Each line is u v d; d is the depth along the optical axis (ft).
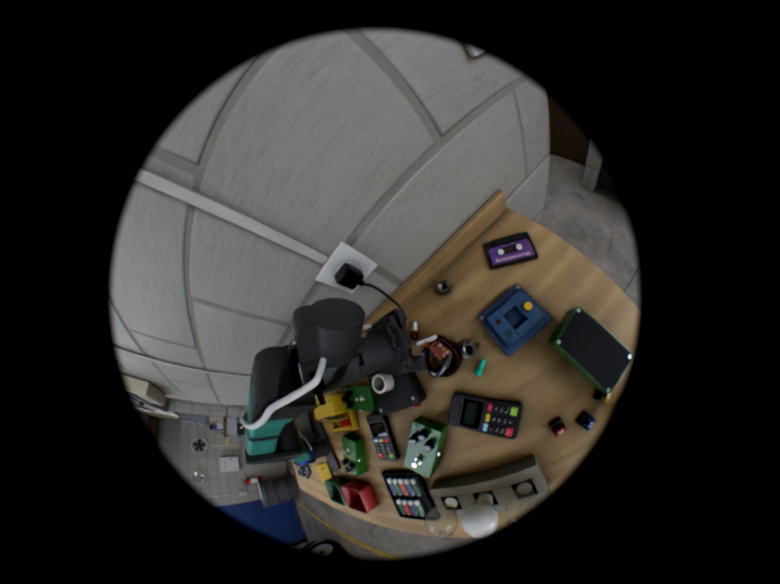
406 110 0.346
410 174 0.567
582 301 0.393
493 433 0.492
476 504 0.249
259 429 0.409
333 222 0.621
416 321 1.135
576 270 0.437
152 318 0.418
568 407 0.299
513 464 0.344
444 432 0.672
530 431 0.388
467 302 0.902
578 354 0.293
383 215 0.680
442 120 0.389
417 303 1.178
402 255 0.917
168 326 0.525
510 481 0.271
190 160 0.197
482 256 0.901
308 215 0.557
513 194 0.804
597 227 1.224
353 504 0.697
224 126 0.191
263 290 0.723
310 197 0.508
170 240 0.311
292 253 0.650
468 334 0.838
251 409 0.345
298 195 0.484
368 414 1.141
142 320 0.368
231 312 0.727
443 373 0.835
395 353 0.643
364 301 1.121
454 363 0.806
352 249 0.721
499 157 0.559
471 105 0.329
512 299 0.632
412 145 0.464
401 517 0.496
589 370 0.235
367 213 0.646
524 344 0.589
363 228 0.702
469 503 0.314
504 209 0.806
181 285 0.454
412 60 0.180
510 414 0.478
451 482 0.476
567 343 0.343
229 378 1.307
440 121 0.392
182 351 0.716
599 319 0.300
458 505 0.351
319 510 3.605
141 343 0.423
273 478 5.842
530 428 0.396
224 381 1.326
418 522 0.411
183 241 0.355
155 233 0.247
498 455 0.434
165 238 0.291
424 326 1.074
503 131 0.429
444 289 1.048
